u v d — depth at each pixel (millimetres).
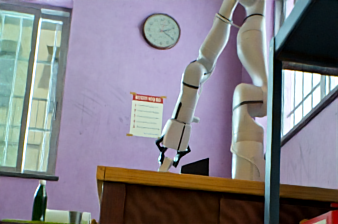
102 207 1163
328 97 1788
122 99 3126
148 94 3163
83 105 3075
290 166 2201
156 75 3194
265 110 1377
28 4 3229
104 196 1168
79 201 2969
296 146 2145
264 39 1441
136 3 3256
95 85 3111
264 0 1511
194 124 3183
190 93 1632
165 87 3191
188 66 1601
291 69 1128
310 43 1020
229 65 3299
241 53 1440
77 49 3130
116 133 3081
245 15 3342
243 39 1433
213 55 1589
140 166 3072
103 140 3059
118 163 3051
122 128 3094
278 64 1066
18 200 2907
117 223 1162
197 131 3178
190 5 3324
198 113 3201
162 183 1180
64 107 3051
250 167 1316
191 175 1196
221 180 1207
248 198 1239
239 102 1359
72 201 2962
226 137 3207
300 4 897
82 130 3047
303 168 2041
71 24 3152
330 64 1073
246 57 1430
